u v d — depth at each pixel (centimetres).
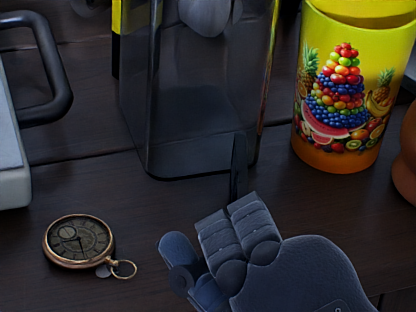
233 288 48.5
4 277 61.7
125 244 64.6
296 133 71.7
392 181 71.2
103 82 77.3
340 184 70.6
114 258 63.6
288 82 79.1
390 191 70.4
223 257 49.4
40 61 78.7
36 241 64.2
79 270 62.0
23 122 67.9
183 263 51.5
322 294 47.2
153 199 68.0
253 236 49.5
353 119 67.8
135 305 60.8
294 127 71.9
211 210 67.6
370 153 71.0
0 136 64.5
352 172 71.5
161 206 67.5
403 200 69.8
